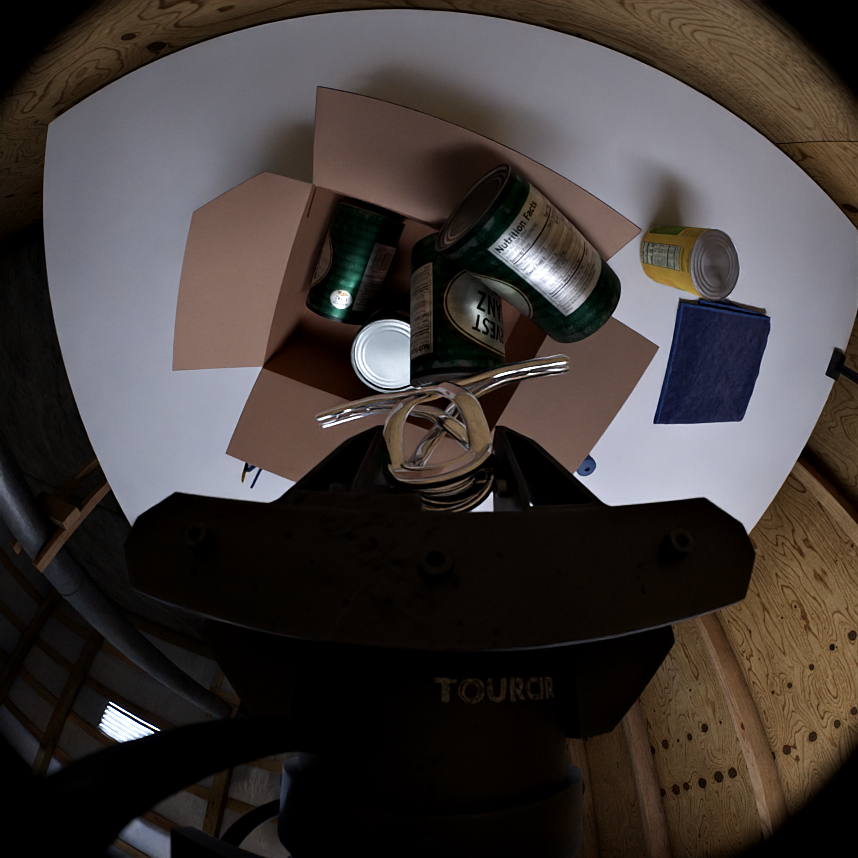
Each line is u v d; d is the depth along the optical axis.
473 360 0.218
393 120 0.160
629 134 0.255
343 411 0.142
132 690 2.231
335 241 0.280
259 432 0.295
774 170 0.227
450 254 0.184
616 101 0.235
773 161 0.220
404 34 0.209
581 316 0.199
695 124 0.228
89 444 1.588
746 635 0.622
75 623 2.543
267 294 0.266
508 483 0.091
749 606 0.654
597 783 0.948
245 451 0.288
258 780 1.908
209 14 0.147
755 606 0.630
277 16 0.193
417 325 0.235
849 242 0.236
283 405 0.307
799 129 0.152
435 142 0.171
